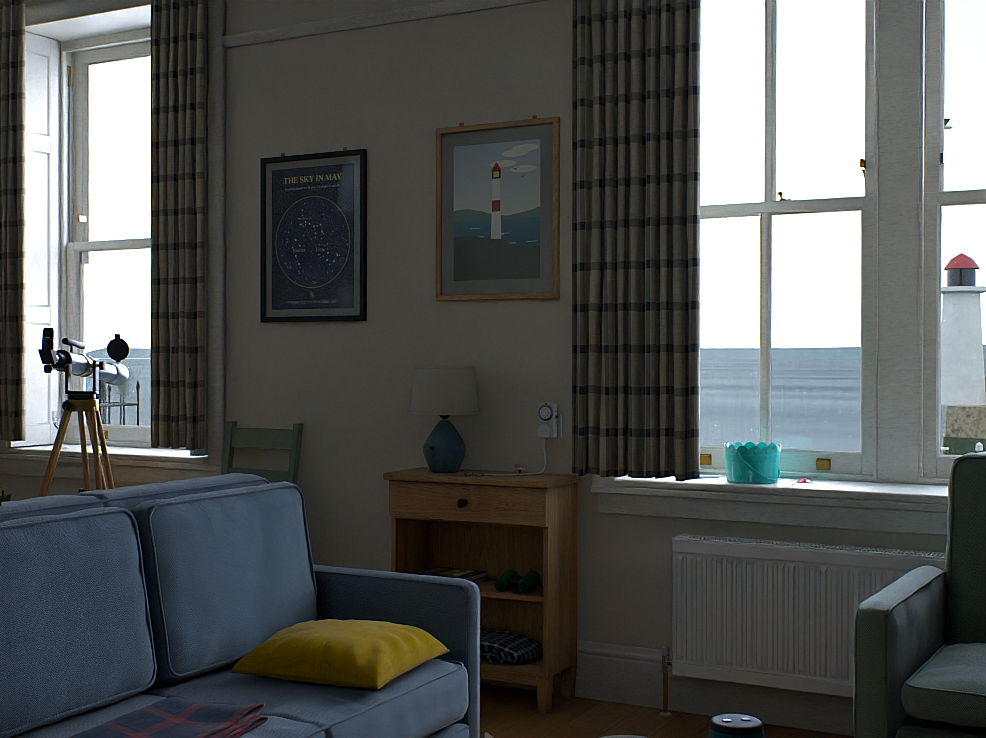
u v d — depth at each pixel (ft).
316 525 16.089
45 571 8.273
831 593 12.558
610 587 14.159
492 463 14.868
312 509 16.118
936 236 13.366
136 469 17.482
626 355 13.768
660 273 13.458
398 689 9.371
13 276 18.084
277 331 16.370
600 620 14.219
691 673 13.247
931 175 13.556
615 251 13.833
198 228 16.385
